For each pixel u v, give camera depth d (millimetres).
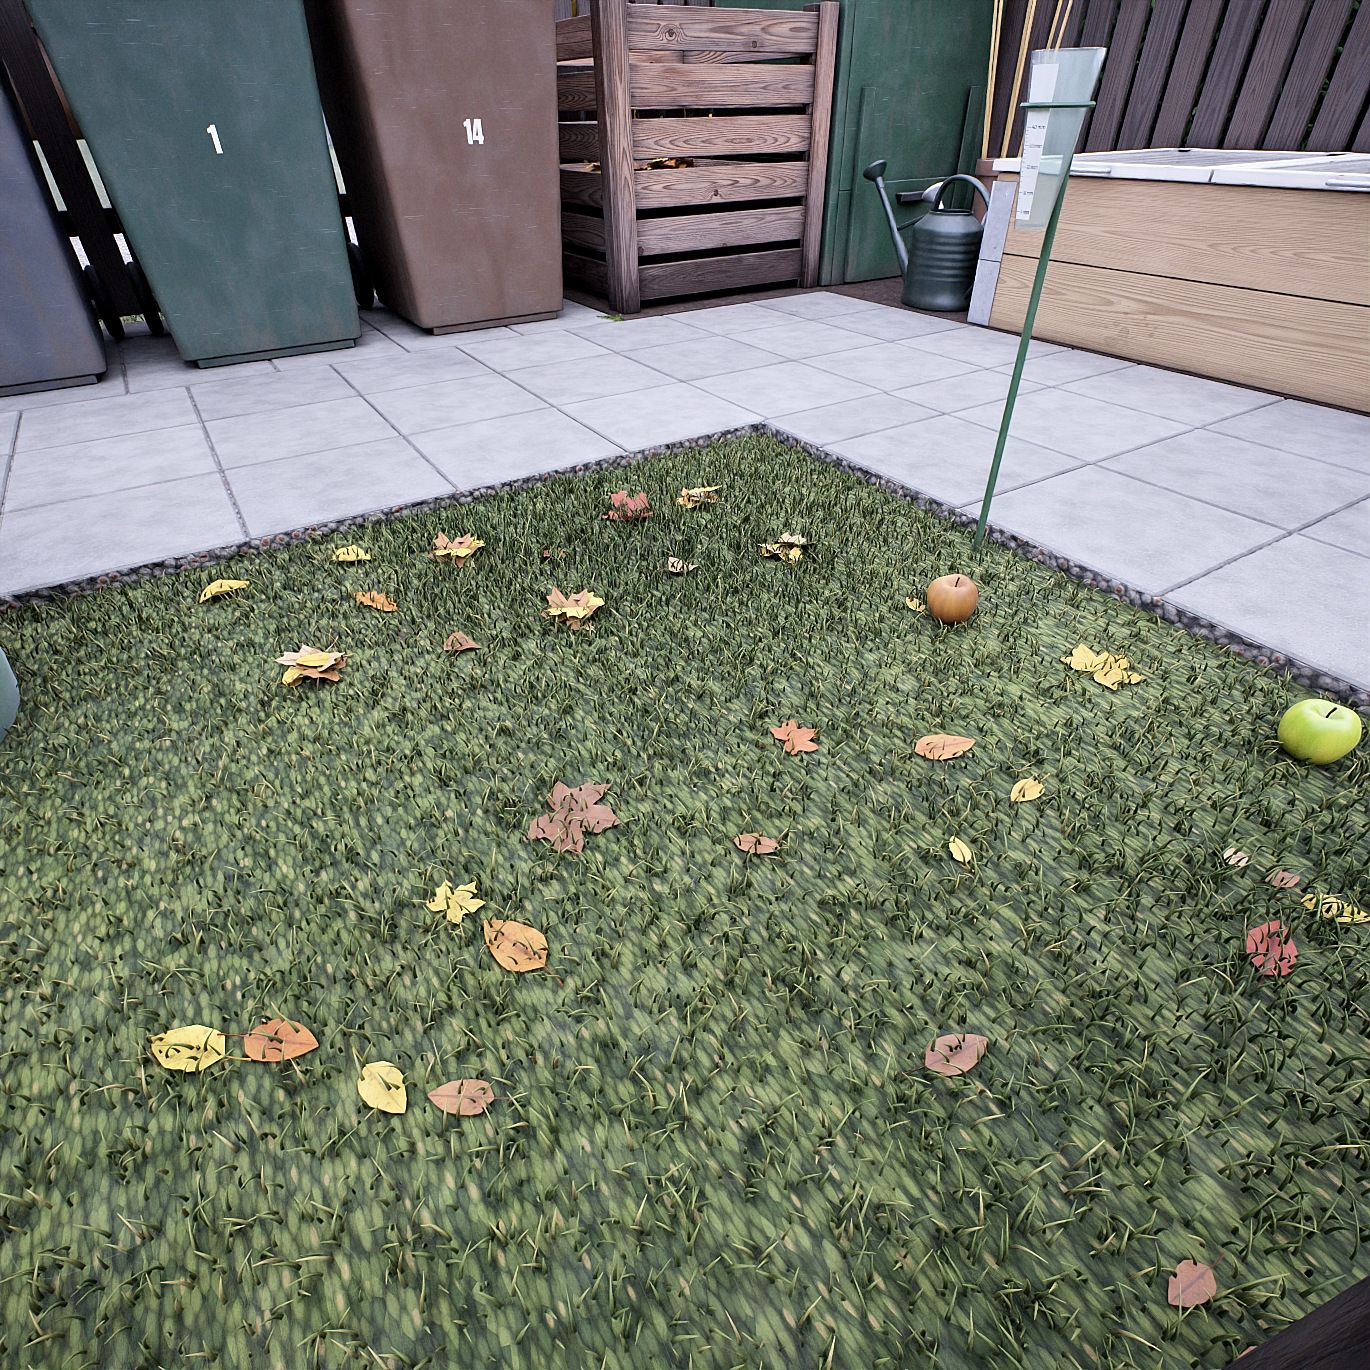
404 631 1072
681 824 765
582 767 845
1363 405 1658
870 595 1125
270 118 1881
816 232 2781
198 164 1857
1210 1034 593
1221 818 771
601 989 608
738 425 1659
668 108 3050
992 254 2256
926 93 2719
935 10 2582
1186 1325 453
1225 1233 489
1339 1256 479
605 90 2232
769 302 2684
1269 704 915
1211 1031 595
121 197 1818
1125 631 1045
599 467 1526
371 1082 571
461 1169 526
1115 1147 528
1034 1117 547
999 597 1115
